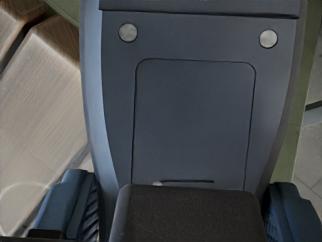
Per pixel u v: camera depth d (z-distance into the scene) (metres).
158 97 0.175
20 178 0.341
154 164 0.181
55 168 0.330
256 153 0.181
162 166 0.181
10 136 0.331
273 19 0.169
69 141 0.320
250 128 0.179
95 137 0.184
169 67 0.172
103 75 0.172
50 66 0.306
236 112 0.177
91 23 0.171
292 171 0.361
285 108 0.179
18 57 0.309
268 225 0.189
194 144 0.180
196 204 0.129
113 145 0.178
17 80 0.315
